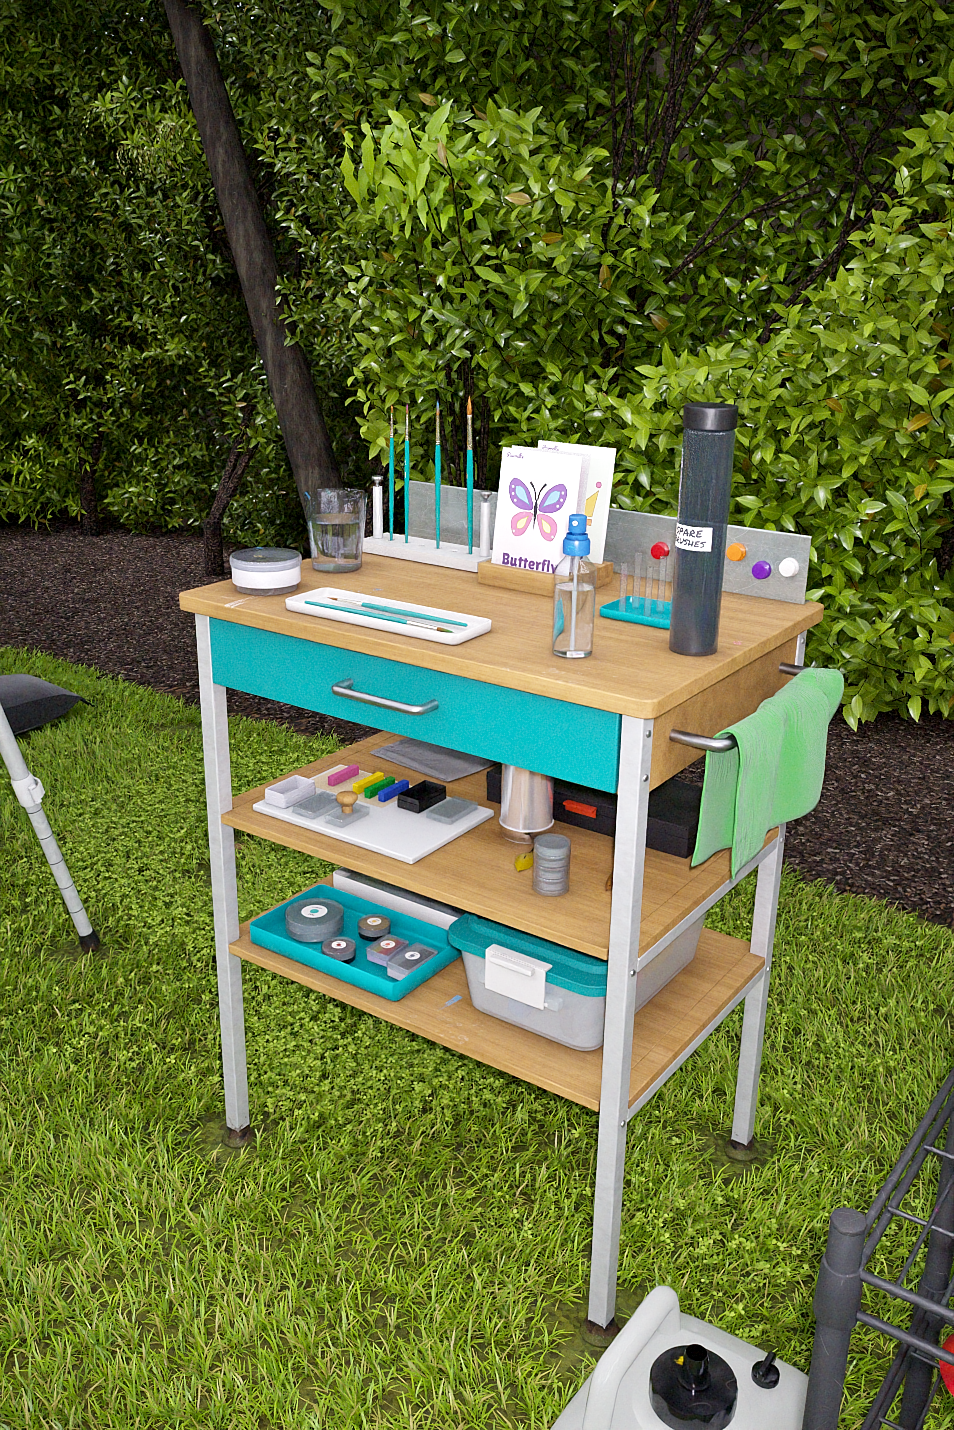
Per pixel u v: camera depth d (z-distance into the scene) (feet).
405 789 5.108
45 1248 4.897
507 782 4.697
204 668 4.767
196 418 16.192
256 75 13.410
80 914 6.797
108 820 8.334
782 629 4.366
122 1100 5.669
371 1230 5.015
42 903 7.456
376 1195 5.192
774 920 5.104
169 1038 6.114
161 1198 5.099
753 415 10.364
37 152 14.963
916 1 9.440
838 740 10.147
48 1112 5.664
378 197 11.063
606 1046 4.135
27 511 16.830
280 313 13.515
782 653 4.568
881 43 9.907
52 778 9.080
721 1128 5.635
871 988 6.697
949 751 9.954
